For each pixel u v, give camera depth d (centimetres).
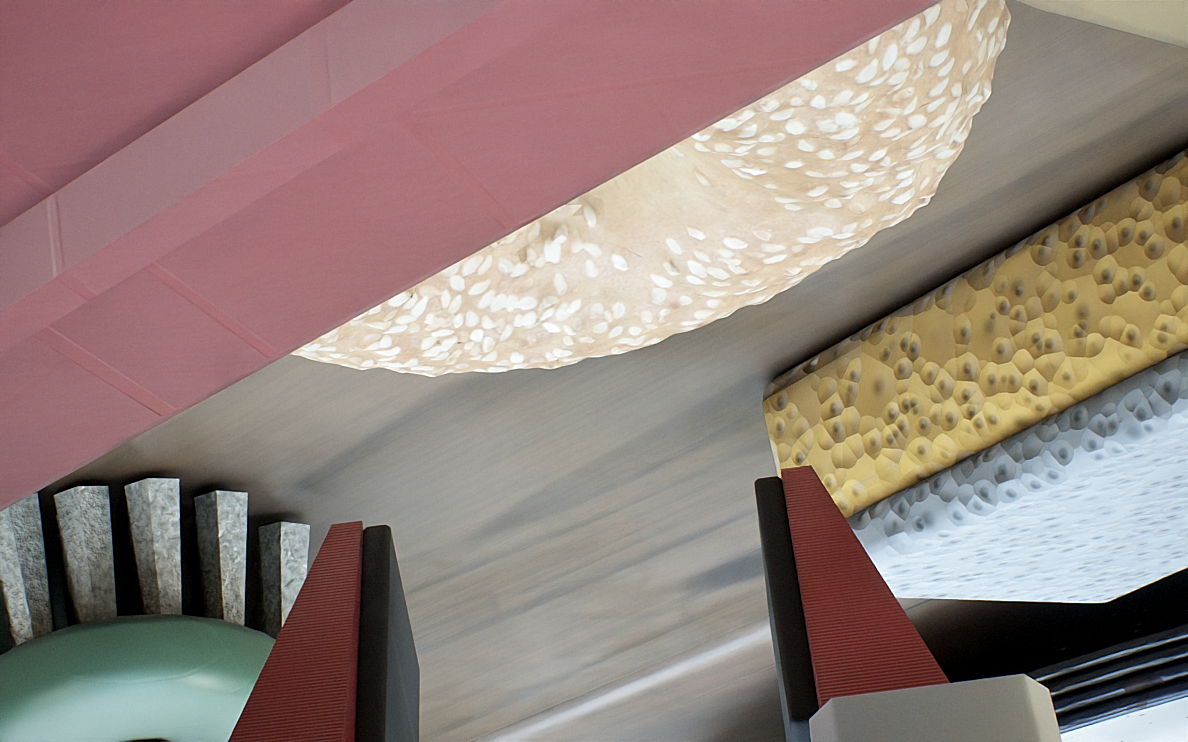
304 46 8.0
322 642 19.2
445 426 39.0
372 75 7.9
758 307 37.0
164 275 9.4
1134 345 34.5
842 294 37.1
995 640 58.5
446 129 8.7
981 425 36.3
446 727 56.1
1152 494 37.0
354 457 39.5
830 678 18.0
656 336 29.1
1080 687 52.4
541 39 8.3
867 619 18.6
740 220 27.3
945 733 16.9
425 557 44.7
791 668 18.7
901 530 37.2
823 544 19.5
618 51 8.5
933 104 25.2
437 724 55.7
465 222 9.4
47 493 38.4
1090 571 40.4
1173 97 33.0
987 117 32.5
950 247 36.3
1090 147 34.0
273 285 9.6
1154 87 32.6
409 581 45.8
